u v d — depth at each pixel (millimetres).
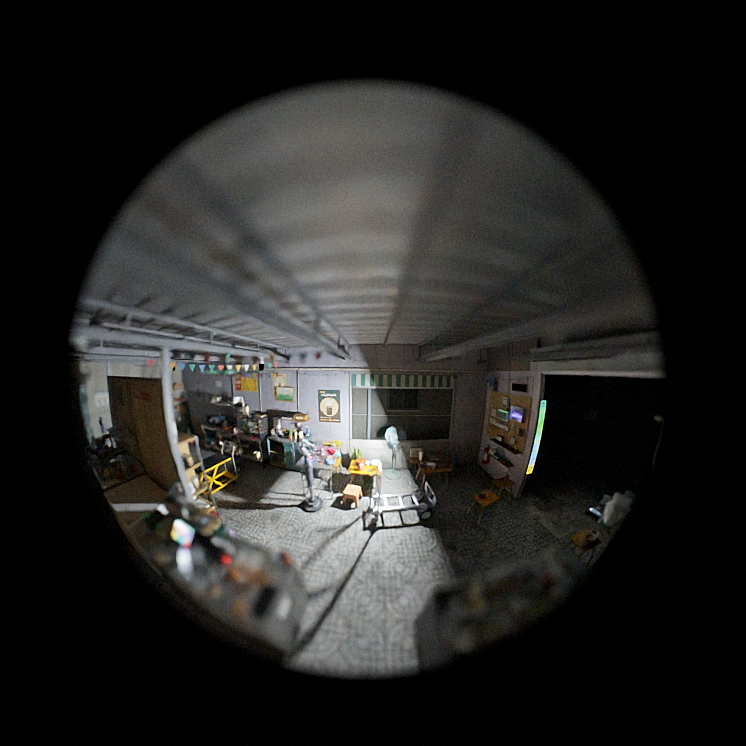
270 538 1457
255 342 2626
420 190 333
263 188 274
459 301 1183
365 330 2245
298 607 593
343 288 1032
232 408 3712
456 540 1469
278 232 494
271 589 494
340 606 768
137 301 553
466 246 565
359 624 603
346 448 3545
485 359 3265
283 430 3474
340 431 3536
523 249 452
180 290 254
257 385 3624
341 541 1599
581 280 473
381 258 729
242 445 3489
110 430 800
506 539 1243
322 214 440
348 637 483
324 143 187
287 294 1044
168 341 959
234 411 3694
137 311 614
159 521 542
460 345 1565
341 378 3484
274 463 3264
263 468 3089
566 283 562
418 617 546
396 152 216
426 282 955
